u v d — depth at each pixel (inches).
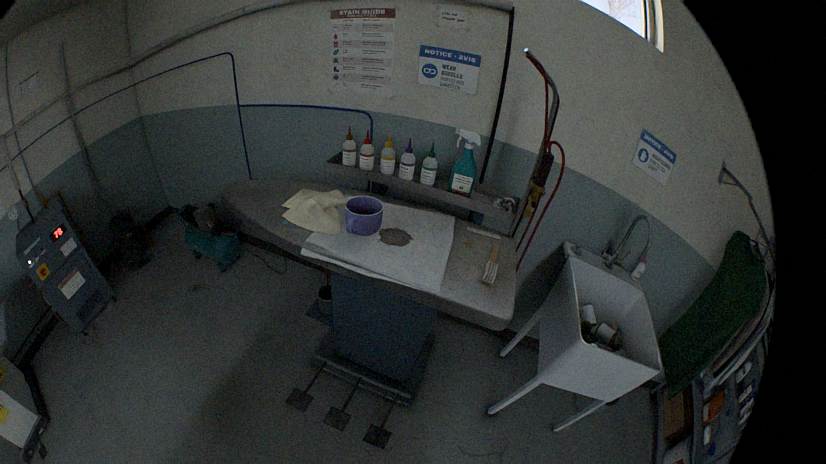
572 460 37.66
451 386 56.28
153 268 81.67
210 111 59.18
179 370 56.94
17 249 32.21
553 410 48.36
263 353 62.25
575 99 25.45
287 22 36.50
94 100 51.07
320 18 34.28
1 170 25.00
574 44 19.49
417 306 37.38
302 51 40.29
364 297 41.52
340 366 55.88
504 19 23.00
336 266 32.05
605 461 33.78
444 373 58.71
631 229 29.18
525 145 35.15
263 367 59.65
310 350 63.33
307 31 36.92
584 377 29.37
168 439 44.11
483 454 44.06
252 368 59.28
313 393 55.73
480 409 51.64
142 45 49.34
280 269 81.94
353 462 45.01
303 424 50.61
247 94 51.62
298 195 40.77
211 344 63.03
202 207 71.54
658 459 22.15
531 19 20.69
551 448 41.56
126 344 59.95
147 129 76.22
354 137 49.21
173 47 47.61
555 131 30.78
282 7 34.23
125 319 65.90
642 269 30.81
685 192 18.58
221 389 54.83
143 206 90.78
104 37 39.15
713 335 13.07
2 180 27.02
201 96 56.74
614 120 23.08
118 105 61.40
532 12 19.71
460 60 31.18
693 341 19.81
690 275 23.61
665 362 28.01
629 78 16.65
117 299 71.08
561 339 32.09
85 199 64.14
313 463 44.66
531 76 27.30
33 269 37.40
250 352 62.24
